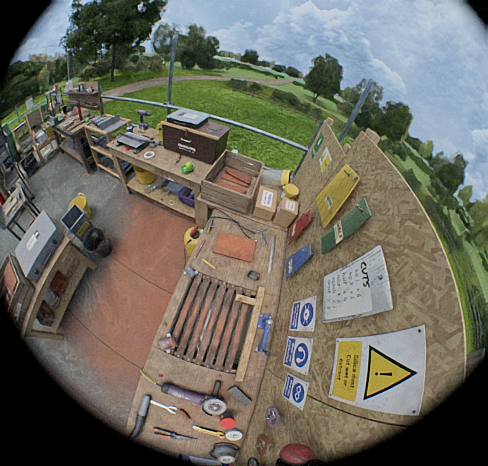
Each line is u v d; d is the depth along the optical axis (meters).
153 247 1.496
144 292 1.122
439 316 0.094
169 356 0.425
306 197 1.121
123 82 15.329
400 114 24.809
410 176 15.880
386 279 0.250
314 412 0.127
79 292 0.721
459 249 6.868
